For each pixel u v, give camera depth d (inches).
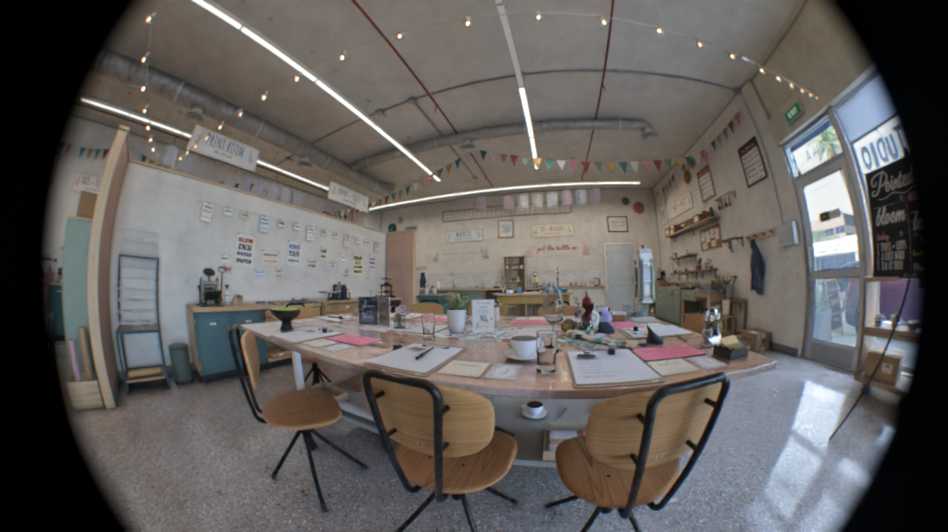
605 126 128.23
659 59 71.71
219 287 71.95
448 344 40.14
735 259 104.54
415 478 21.63
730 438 30.31
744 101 64.45
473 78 105.15
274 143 109.88
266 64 61.77
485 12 63.90
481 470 23.81
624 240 244.01
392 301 184.31
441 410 17.46
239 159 78.10
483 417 19.12
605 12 55.62
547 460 32.19
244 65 54.74
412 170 214.15
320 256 138.85
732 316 95.31
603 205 252.08
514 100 123.32
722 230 117.18
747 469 18.79
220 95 62.76
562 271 261.44
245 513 14.12
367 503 28.37
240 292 83.64
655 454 14.37
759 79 46.58
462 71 99.63
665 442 14.18
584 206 258.10
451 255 298.13
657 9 44.91
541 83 107.25
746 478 16.96
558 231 264.30
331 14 51.13
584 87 105.90
